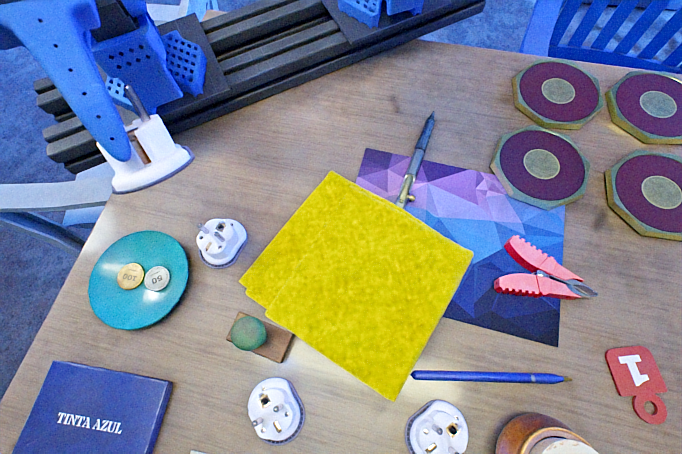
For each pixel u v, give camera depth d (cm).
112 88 37.3
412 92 43.6
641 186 36.9
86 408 30.6
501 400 30.9
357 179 39.2
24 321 125.5
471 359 32.2
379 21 41.8
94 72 15.0
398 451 29.8
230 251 35.9
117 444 29.5
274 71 40.9
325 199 38.2
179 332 34.1
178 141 42.2
